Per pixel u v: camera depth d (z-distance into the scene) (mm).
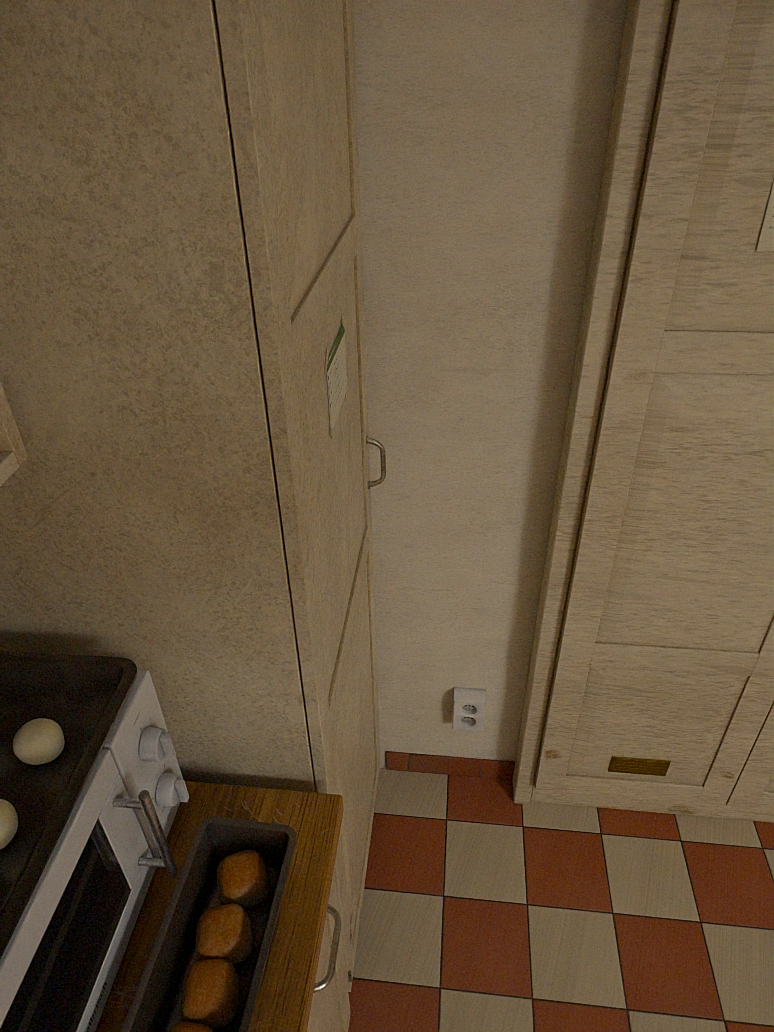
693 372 1152
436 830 1886
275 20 594
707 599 1426
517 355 1275
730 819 1893
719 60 907
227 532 786
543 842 1853
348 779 1299
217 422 704
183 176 571
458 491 1460
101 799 749
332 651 1048
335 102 870
